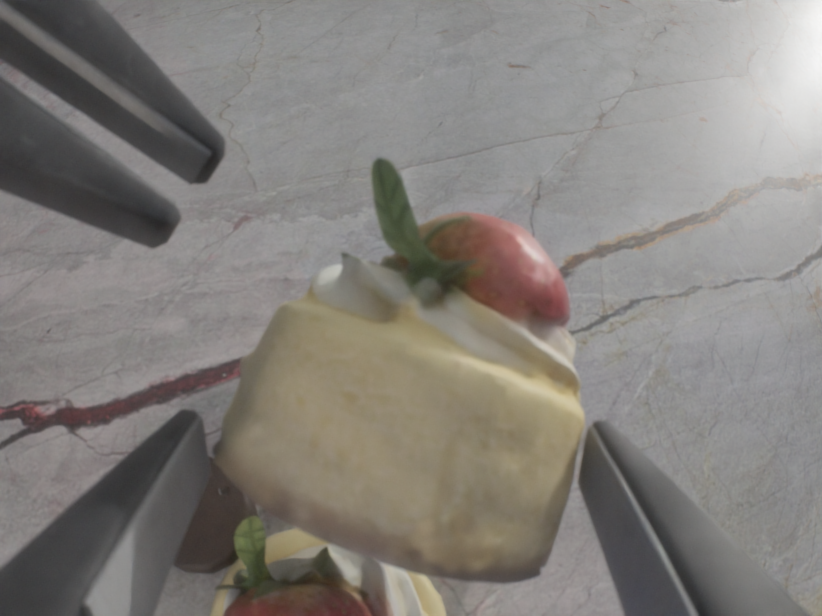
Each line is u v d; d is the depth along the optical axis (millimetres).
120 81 98
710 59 373
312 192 280
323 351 105
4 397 217
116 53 98
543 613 200
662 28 383
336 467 97
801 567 212
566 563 210
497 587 204
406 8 358
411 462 96
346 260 126
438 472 96
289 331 112
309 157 290
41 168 88
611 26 374
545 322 115
